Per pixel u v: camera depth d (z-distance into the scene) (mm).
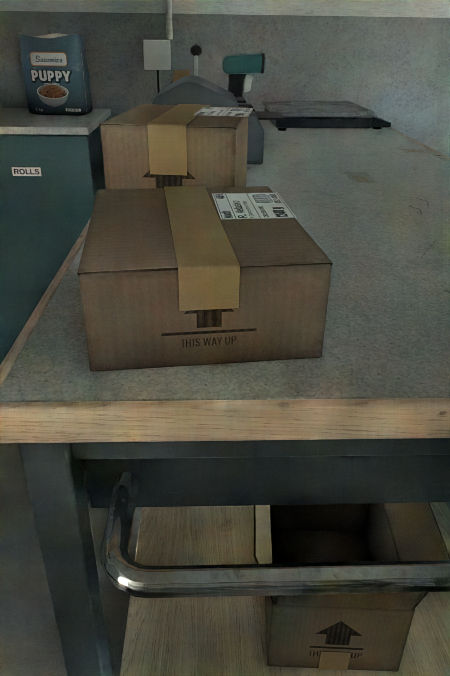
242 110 809
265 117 1189
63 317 555
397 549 951
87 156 1559
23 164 1564
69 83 1672
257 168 1177
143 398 434
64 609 563
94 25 1781
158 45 1793
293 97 1903
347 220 856
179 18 1779
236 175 724
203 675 926
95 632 584
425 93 1912
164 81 1866
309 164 1220
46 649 1187
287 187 1035
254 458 537
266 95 1897
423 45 1841
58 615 567
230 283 442
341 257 714
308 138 1523
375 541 1097
